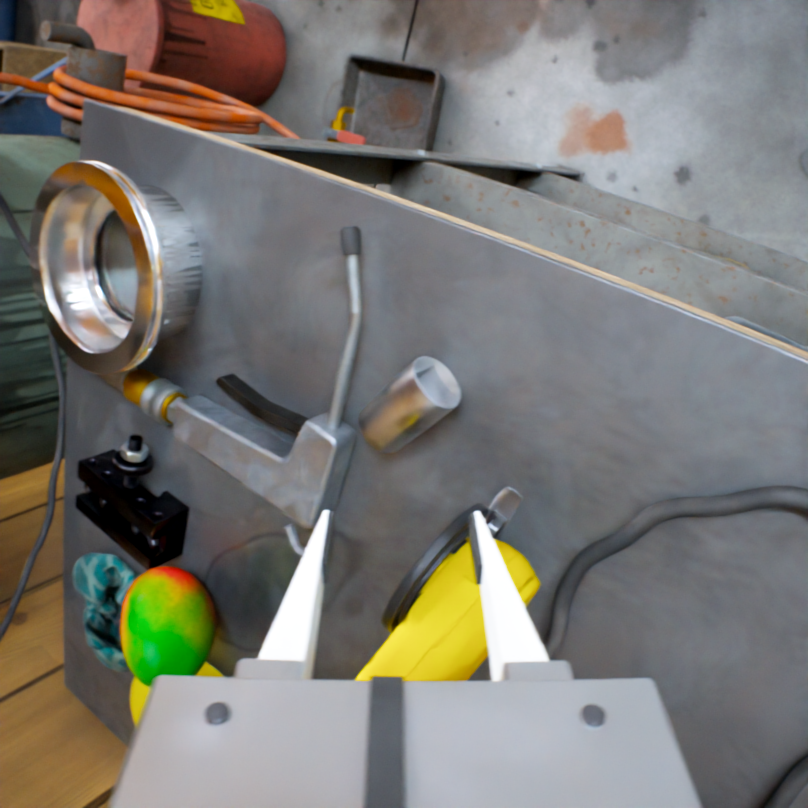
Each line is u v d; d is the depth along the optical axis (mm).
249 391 423
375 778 144
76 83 753
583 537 338
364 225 363
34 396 690
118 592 559
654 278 651
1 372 648
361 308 364
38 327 669
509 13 1141
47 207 431
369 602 428
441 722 165
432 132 1255
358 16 1297
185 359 467
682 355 292
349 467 410
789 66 938
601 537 333
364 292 374
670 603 321
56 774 648
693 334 287
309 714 166
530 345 329
